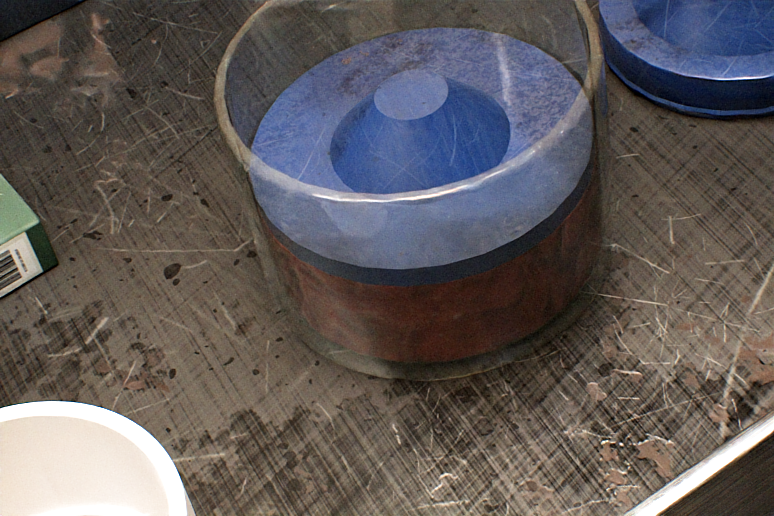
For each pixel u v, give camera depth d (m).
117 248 0.596
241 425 0.531
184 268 0.584
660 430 0.505
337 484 0.510
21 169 0.633
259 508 0.508
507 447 0.509
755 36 0.583
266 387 0.541
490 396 0.524
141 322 0.569
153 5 0.692
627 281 0.548
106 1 0.699
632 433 0.506
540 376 0.526
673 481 0.444
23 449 0.407
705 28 0.587
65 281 0.588
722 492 0.450
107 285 0.584
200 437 0.531
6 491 0.416
